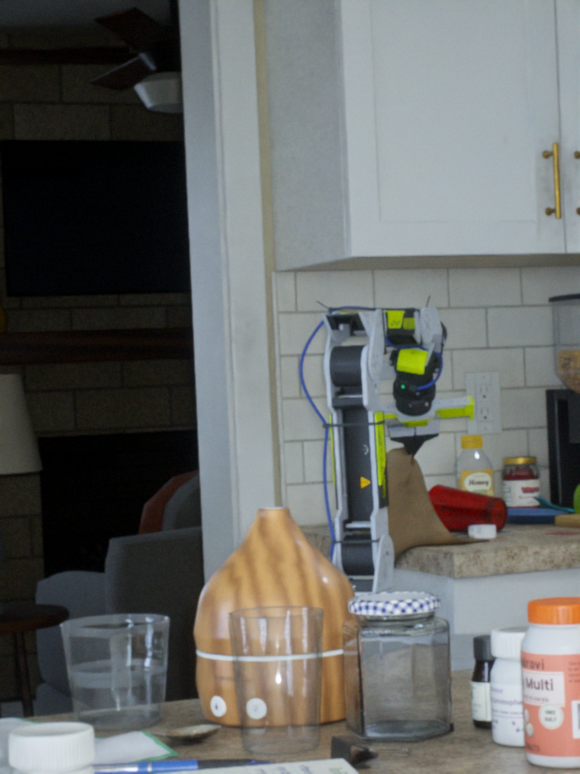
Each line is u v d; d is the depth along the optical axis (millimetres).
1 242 7864
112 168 7988
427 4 3167
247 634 1416
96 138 8027
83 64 8010
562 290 3616
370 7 3123
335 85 3127
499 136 3216
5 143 7813
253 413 3362
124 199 8006
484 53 3207
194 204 3475
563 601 1259
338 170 3130
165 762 1264
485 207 3204
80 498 8413
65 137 7975
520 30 3234
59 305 7955
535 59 3235
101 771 1261
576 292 3628
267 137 3397
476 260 3325
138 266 8026
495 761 1267
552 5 3250
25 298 7900
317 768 1232
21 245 7833
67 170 7913
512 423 3571
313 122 3215
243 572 1440
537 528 3173
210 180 3394
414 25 3157
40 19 7608
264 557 1443
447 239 3166
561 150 3256
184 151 8112
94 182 7957
